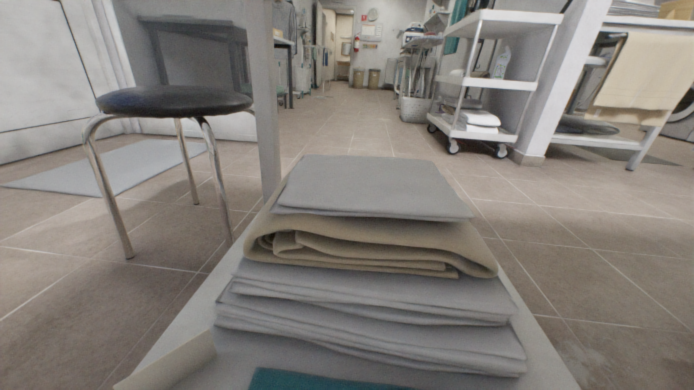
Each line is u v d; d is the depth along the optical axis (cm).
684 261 85.0
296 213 30.1
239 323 31.6
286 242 30.9
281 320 31.1
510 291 42.5
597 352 53.9
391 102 469.4
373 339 29.3
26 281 61.0
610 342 56.2
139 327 52.6
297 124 243.2
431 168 41.7
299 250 31.1
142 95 52.6
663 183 156.1
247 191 111.2
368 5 682.5
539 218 105.7
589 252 86.3
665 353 54.6
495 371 28.7
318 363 30.3
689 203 130.2
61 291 59.2
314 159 43.2
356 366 30.2
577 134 182.3
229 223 62.4
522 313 38.6
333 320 30.6
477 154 188.2
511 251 84.2
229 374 28.6
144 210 92.4
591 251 86.9
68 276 63.3
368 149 181.8
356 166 41.0
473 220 100.9
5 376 43.1
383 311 30.6
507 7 205.9
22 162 123.9
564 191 134.1
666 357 53.8
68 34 141.0
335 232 28.8
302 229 28.9
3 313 53.3
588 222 105.3
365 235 28.7
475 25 158.6
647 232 100.9
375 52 731.7
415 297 28.3
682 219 113.3
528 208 113.4
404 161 43.6
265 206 37.0
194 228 84.6
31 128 128.4
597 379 48.9
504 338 29.4
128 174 118.1
